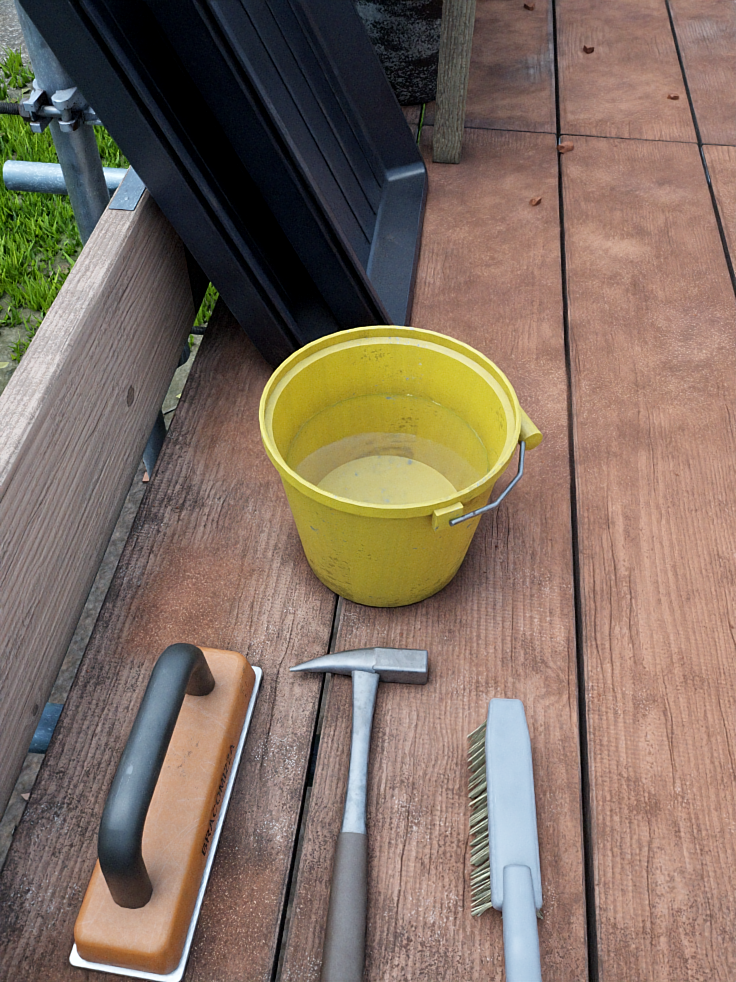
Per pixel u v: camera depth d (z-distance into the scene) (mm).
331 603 843
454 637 819
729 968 640
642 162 1388
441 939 650
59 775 729
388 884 675
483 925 657
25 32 919
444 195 1317
